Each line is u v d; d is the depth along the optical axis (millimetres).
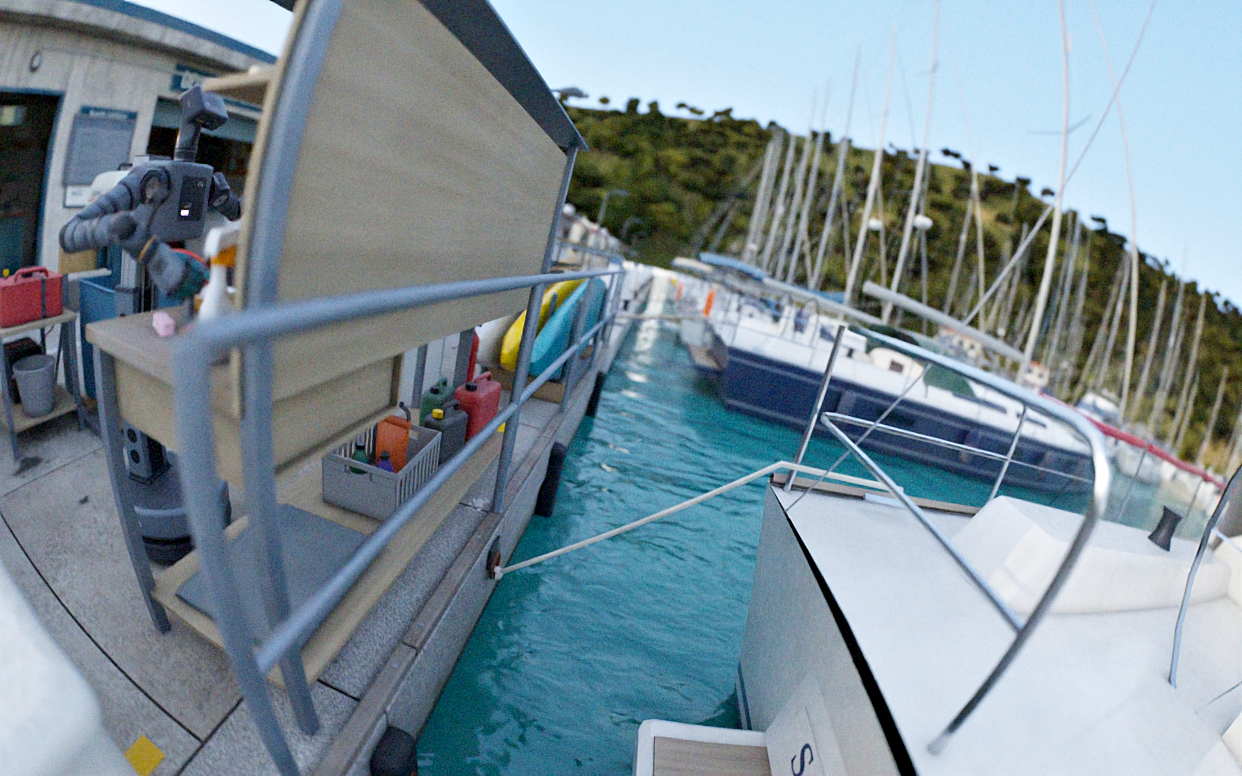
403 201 874
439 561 1602
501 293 1703
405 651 1118
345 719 884
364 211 754
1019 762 461
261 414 586
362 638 1156
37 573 659
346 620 1029
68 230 499
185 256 636
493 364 3196
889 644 826
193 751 588
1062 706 573
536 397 3612
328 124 574
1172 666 526
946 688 685
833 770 754
